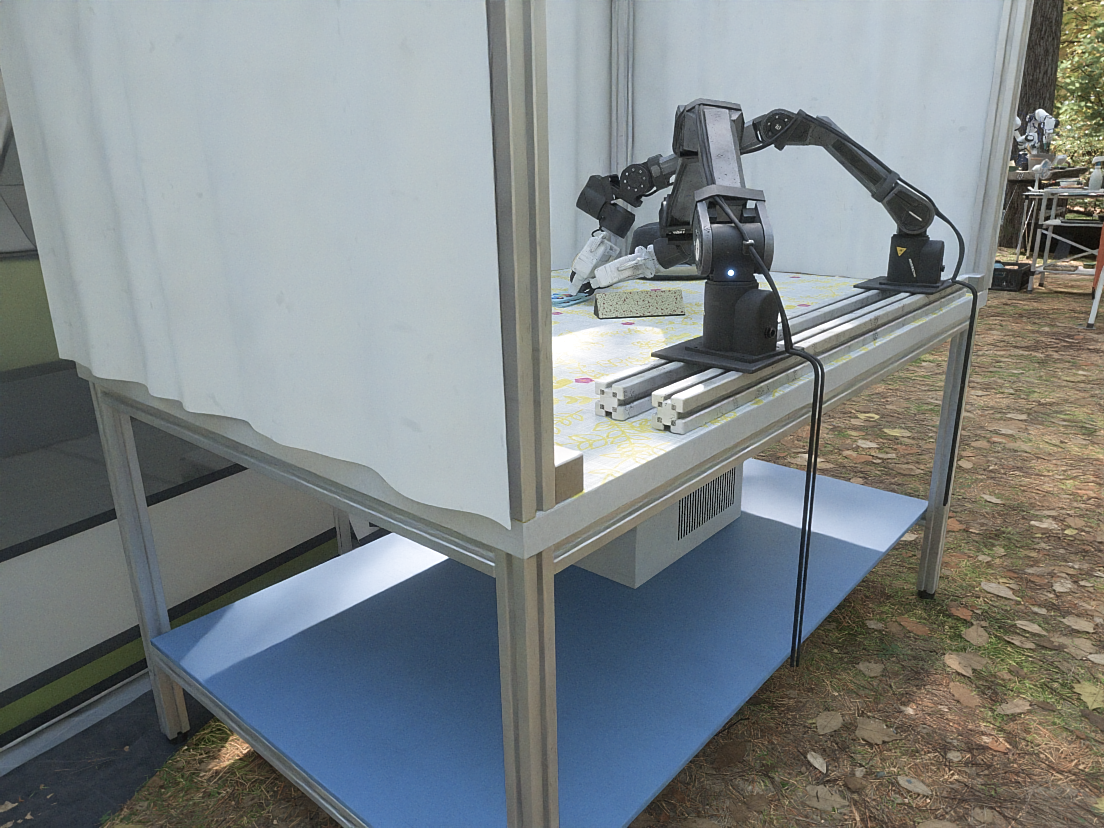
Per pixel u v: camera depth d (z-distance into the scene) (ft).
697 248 3.108
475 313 1.942
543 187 1.889
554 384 3.343
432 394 2.085
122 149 2.977
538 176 1.869
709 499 5.392
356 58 1.968
